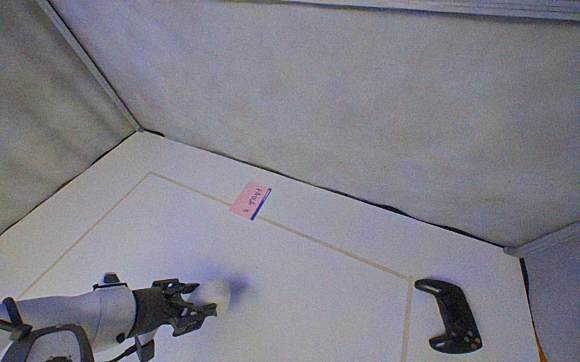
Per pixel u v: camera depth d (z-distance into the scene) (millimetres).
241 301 588
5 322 237
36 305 276
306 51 462
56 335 254
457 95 415
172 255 676
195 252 679
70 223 764
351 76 468
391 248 660
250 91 618
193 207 783
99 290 345
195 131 899
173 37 589
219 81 637
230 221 741
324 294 590
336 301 578
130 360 520
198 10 500
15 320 244
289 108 596
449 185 563
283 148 743
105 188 857
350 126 566
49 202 826
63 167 855
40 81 730
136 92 870
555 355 472
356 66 449
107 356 527
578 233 489
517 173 477
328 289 597
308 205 767
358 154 624
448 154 506
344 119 556
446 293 535
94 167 933
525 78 349
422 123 481
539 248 568
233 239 700
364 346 517
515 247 636
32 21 674
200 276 633
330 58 454
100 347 312
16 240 732
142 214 774
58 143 820
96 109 909
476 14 324
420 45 376
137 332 357
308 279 615
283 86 552
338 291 593
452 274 607
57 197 839
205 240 702
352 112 533
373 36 398
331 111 550
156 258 672
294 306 575
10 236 743
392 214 731
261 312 570
